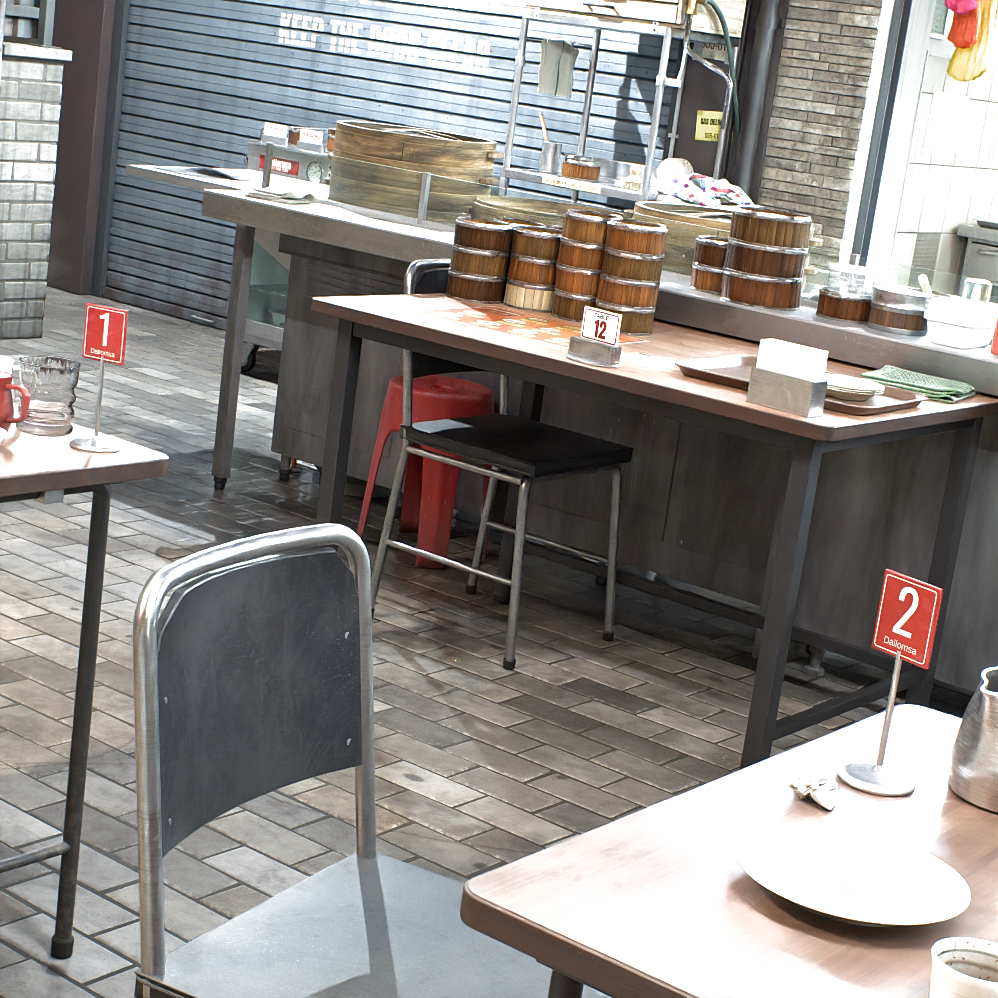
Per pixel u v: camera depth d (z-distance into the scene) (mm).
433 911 2045
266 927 1959
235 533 5224
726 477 4881
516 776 3760
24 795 3371
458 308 4319
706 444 4907
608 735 4057
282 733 2034
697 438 4921
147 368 7331
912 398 3849
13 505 5197
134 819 3330
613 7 6382
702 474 4923
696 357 4078
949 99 7254
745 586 4884
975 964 1337
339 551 5178
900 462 4397
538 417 4813
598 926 1411
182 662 1863
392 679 4218
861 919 1432
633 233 4223
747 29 6595
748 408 3559
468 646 4518
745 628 4968
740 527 4871
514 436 4552
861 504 4467
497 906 1423
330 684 2086
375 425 5571
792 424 3507
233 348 5547
